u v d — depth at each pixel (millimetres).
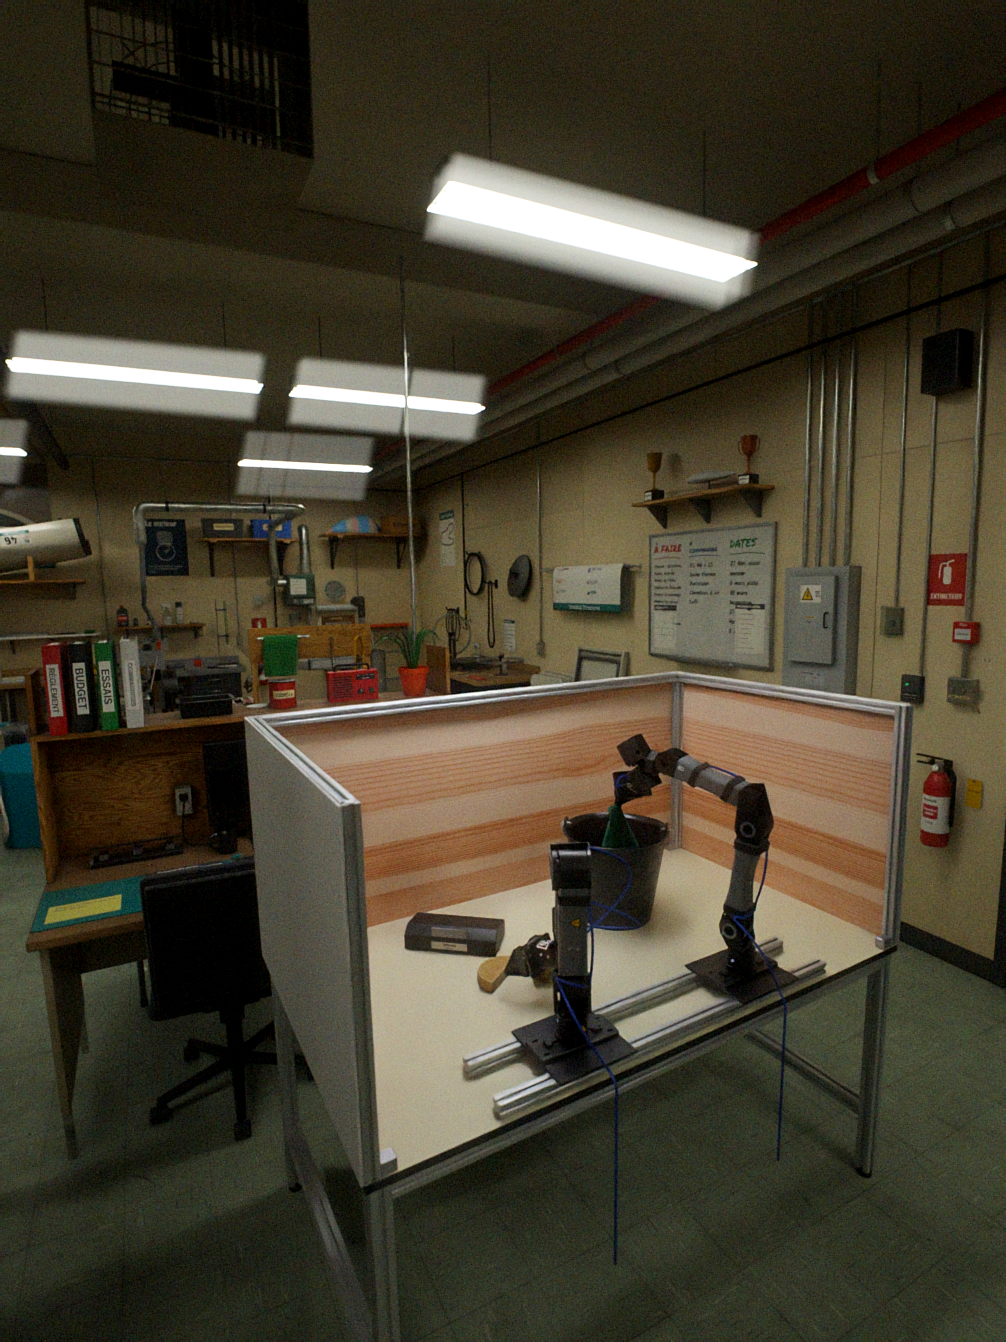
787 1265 1698
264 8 1472
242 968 2086
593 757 2366
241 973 2087
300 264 2958
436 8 1893
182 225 2718
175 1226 1838
